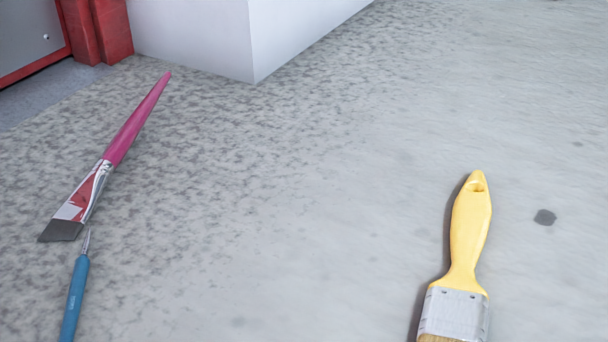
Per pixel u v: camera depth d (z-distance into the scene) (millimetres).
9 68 661
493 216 502
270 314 430
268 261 470
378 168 556
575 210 505
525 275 452
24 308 440
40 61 691
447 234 487
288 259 471
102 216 515
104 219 512
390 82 675
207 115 633
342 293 443
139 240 491
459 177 543
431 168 554
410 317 425
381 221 501
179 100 658
